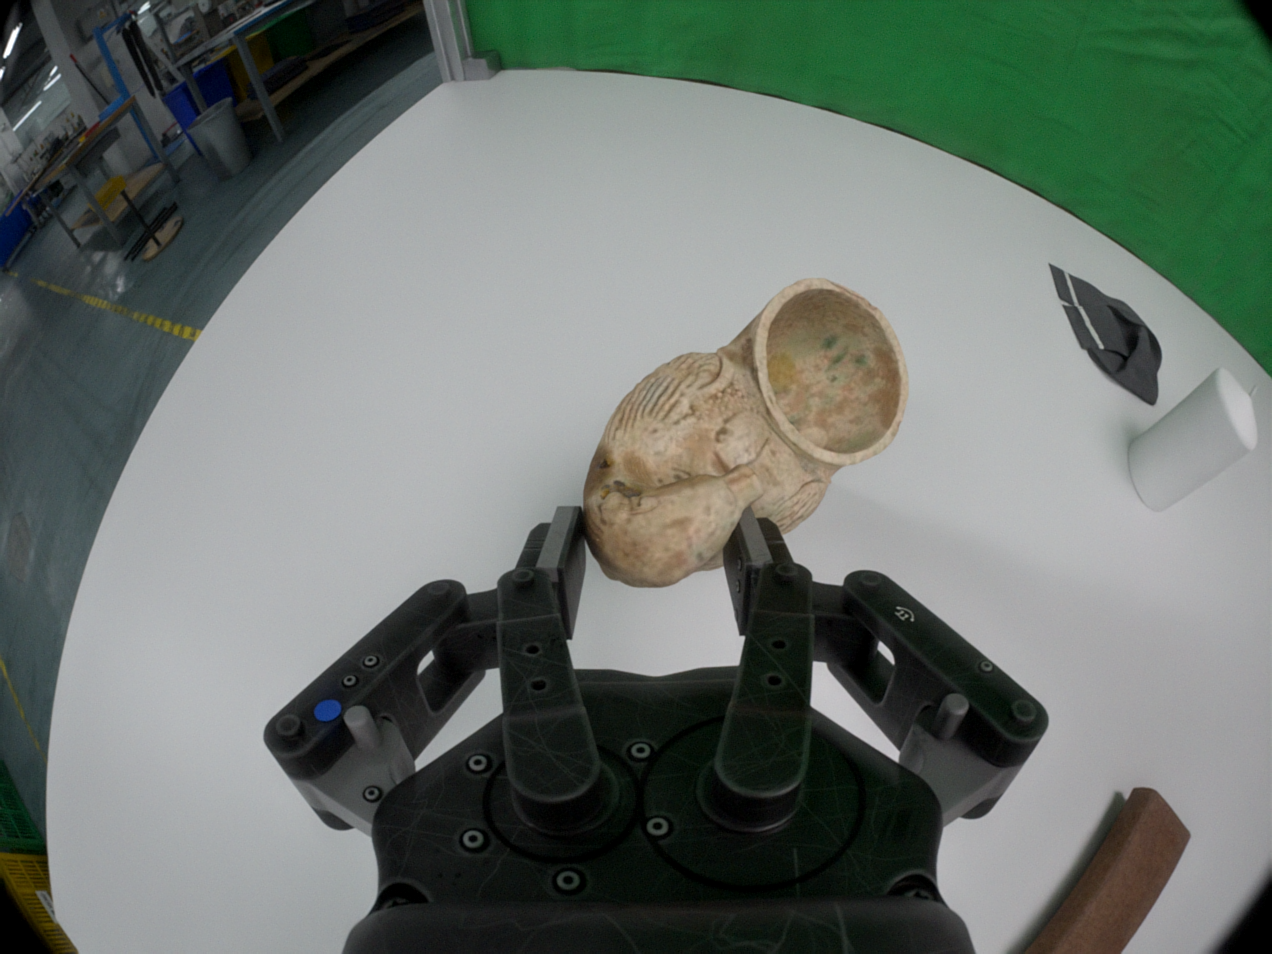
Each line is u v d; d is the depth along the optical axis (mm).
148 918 133
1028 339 346
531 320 353
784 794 52
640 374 331
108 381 1300
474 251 388
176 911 148
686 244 384
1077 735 211
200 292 1447
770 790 52
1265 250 236
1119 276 398
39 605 880
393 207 427
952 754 66
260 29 2017
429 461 308
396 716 85
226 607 264
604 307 356
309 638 258
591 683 84
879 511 287
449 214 414
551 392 326
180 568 274
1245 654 196
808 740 59
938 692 75
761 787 53
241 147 1799
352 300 373
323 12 2221
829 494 293
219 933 150
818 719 72
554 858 51
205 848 184
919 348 339
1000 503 285
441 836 53
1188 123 221
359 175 464
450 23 473
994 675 72
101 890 126
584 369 333
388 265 388
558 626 90
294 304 378
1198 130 216
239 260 1500
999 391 323
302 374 343
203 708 232
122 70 1652
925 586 266
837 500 291
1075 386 326
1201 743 176
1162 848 120
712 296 359
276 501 297
